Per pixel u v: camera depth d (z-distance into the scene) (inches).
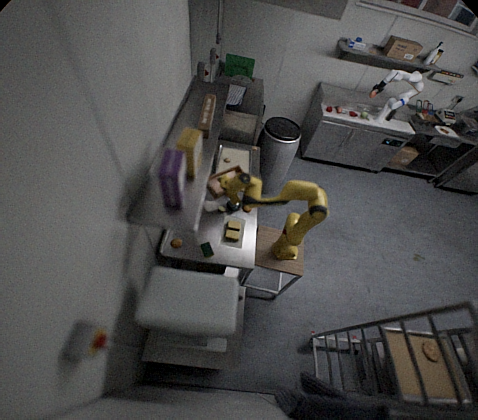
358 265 104.62
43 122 17.91
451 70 116.01
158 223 37.35
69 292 24.78
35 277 19.72
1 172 15.29
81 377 30.39
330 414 34.88
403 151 137.49
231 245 61.40
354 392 66.76
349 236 113.78
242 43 115.11
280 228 110.07
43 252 20.14
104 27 23.32
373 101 122.29
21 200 17.13
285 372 75.78
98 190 27.14
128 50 28.63
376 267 105.51
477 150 124.99
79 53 20.48
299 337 82.77
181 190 36.35
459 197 147.20
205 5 67.14
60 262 22.55
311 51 115.16
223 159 80.82
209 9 73.76
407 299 98.39
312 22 105.41
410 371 45.93
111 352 39.09
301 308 89.05
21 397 20.25
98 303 31.67
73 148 21.72
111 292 35.26
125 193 34.58
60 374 25.63
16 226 17.08
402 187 143.91
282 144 93.01
